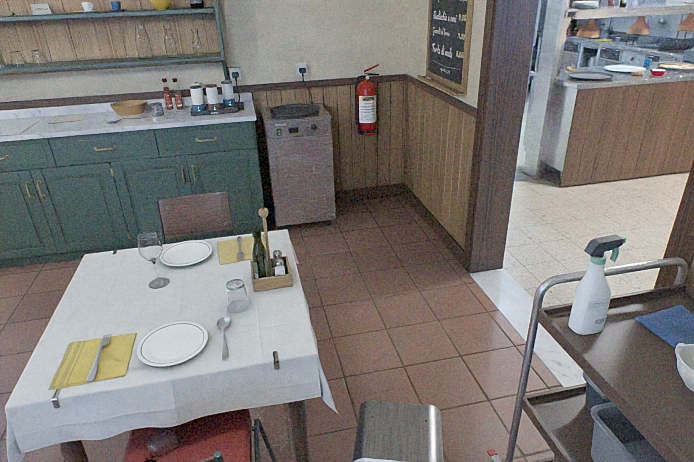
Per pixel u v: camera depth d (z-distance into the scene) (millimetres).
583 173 4299
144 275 1798
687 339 1265
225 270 1812
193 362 1375
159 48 3362
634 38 6296
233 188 3421
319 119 3377
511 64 2563
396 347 2526
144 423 1363
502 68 2562
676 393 1121
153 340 1451
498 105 2651
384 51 3715
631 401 1104
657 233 3534
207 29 3374
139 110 3341
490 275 3101
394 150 4097
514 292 2928
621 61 5871
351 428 2081
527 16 2467
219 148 3272
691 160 4499
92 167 3149
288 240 2008
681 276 1467
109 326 1533
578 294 1281
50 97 3362
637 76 4119
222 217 2364
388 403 1586
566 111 4100
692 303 1420
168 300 1650
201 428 1531
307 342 1437
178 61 3195
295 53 3582
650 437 1018
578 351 1223
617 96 4027
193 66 3471
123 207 3308
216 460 1026
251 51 3511
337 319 2751
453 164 3178
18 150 3005
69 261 3428
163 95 3495
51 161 3079
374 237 3611
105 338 1468
